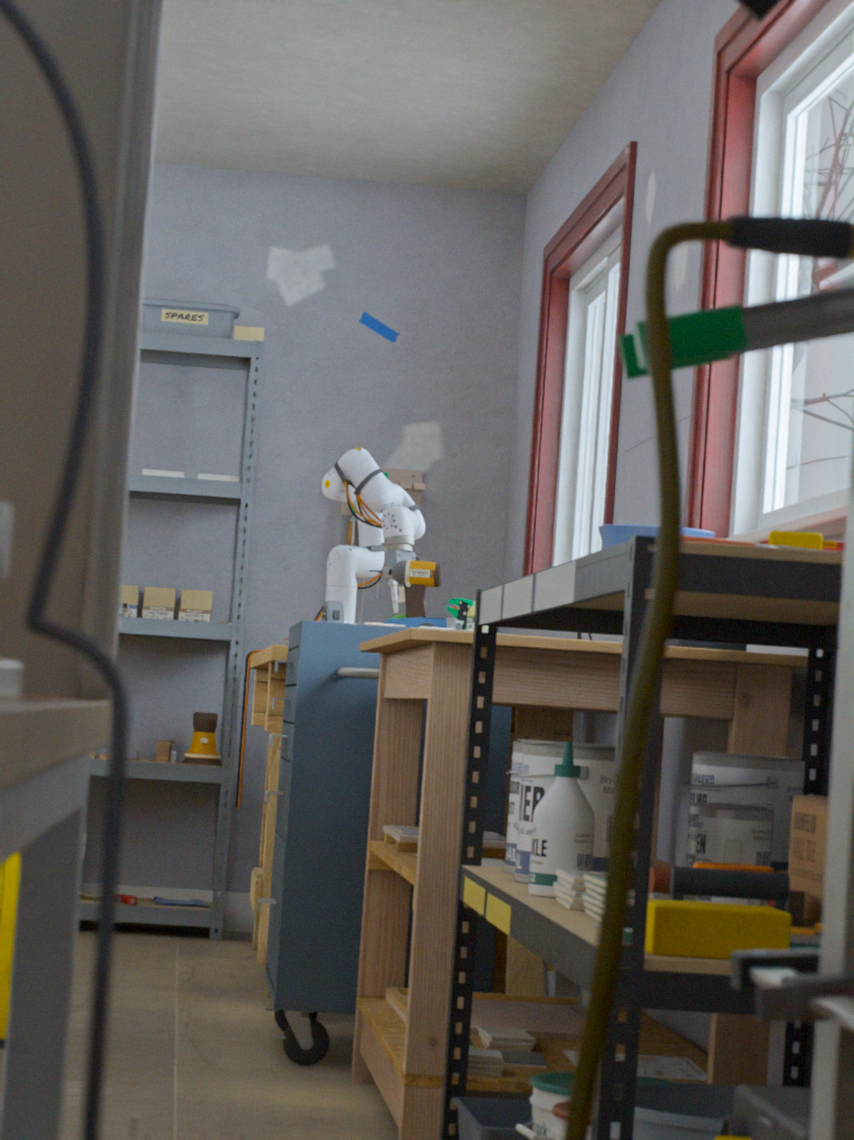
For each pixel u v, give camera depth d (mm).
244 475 8287
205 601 8557
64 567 1595
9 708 823
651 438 6025
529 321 8466
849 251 1177
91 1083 877
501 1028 4709
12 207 1602
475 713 4138
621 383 6503
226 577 8629
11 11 896
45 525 1595
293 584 8647
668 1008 2679
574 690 4256
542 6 6451
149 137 1590
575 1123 1030
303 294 8692
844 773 1335
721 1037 4251
